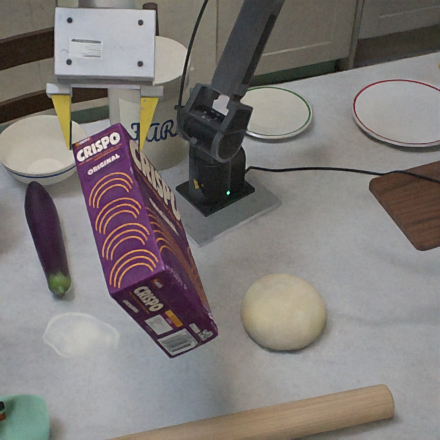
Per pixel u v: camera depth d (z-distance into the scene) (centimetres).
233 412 108.7
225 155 126.2
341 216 134.5
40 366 113.3
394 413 109.0
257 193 136.7
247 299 116.4
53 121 141.5
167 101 132.5
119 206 89.3
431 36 307.3
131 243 86.3
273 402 109.9
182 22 258.8
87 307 120.6
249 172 141.6
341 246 129.8
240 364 114.0
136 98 131.2
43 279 124.2
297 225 132.9
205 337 94.9
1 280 123.9
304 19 273.7
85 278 124.4
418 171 140.1
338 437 106.4
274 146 146.5
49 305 120.7
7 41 155.1
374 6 280.9
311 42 280.9
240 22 121.6
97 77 93.0
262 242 130.2
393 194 136.1
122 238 87.0
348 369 113.7
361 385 111.9
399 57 308.2
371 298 122.6
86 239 130.1
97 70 92.4
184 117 126.8
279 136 145.9
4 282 123.7
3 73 249.3
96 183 92.1
